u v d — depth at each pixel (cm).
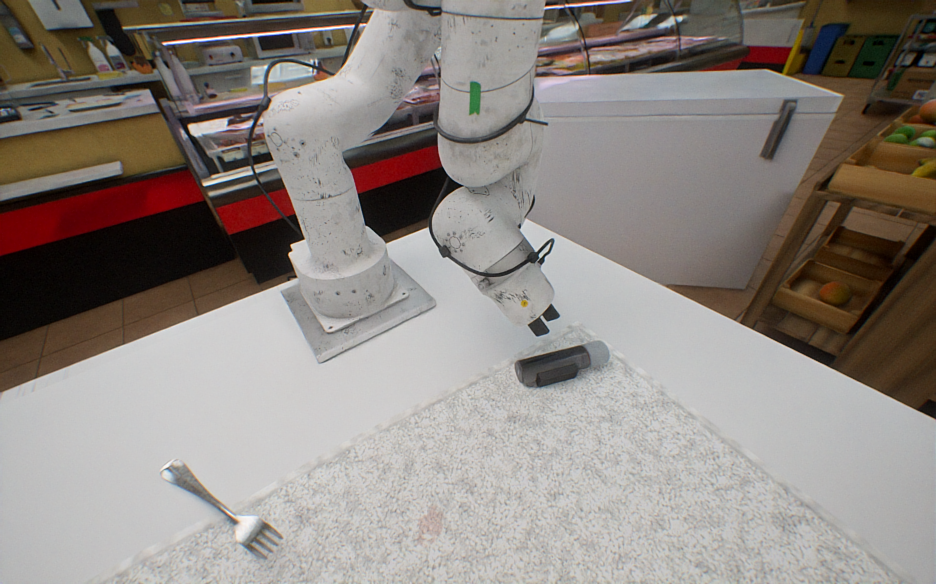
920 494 31.5
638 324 49.6
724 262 171.6
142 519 33.7
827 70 543.7
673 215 162.9
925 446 34.7
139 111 170.5
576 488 33.1
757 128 137.0
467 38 26.7
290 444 38.7
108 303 199.9
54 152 162.0
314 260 49.2
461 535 30.8
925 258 100.5
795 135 136.0
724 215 158.6
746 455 34.6
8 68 278.5
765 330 156.2
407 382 44.2
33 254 173.4
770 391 40.3
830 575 27.3
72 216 174.4
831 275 149.0
